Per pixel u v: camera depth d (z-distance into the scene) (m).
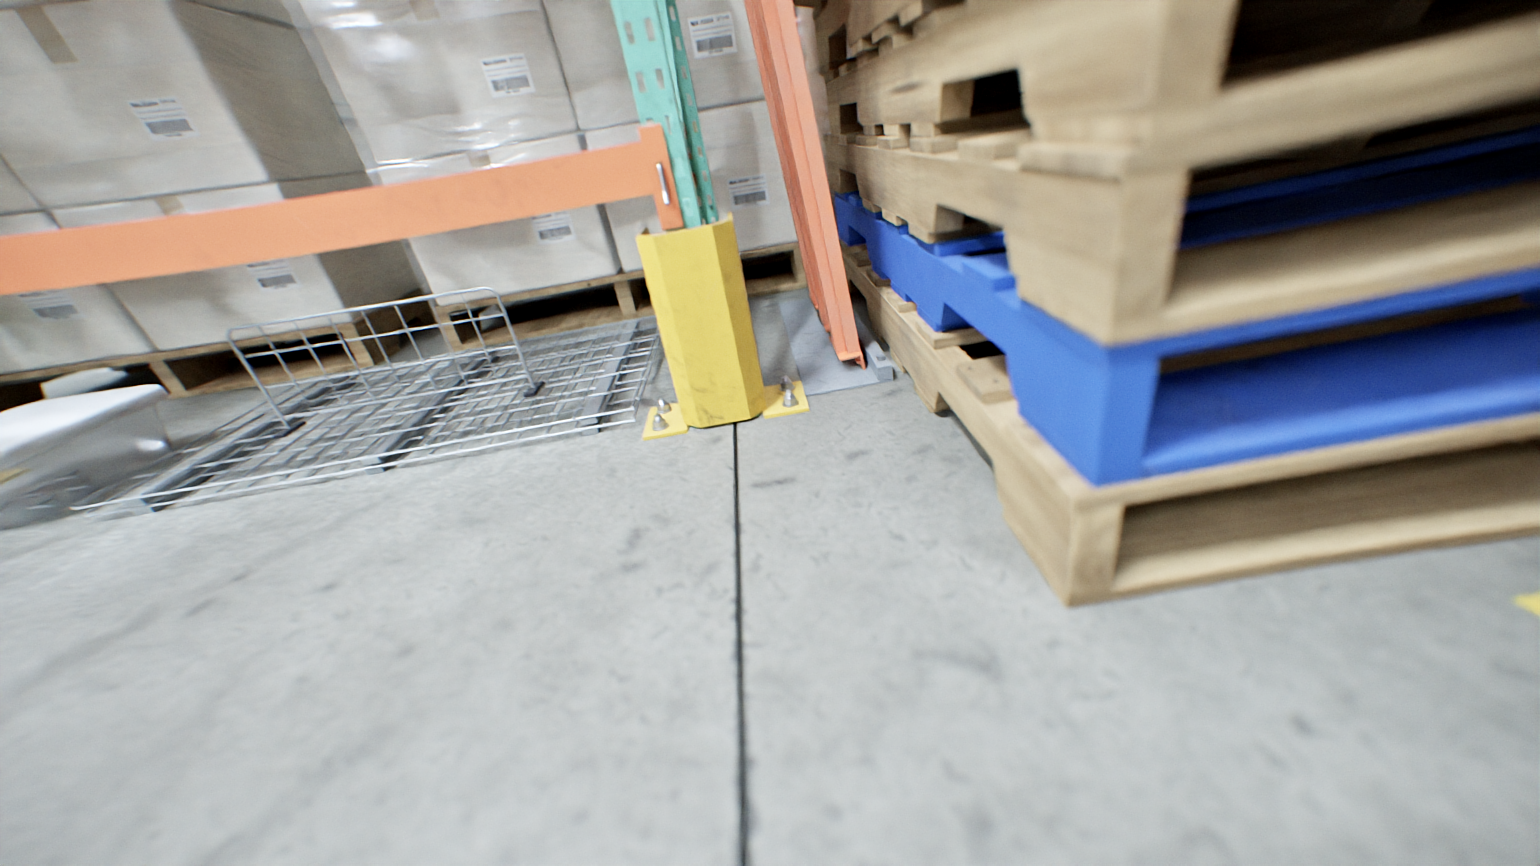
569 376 1.231
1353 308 0.406
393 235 0.789
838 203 1.444
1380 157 0.757
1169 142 0.341
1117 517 0.469
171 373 1.574
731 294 0.849
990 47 0.507
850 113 1.254
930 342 0.811
